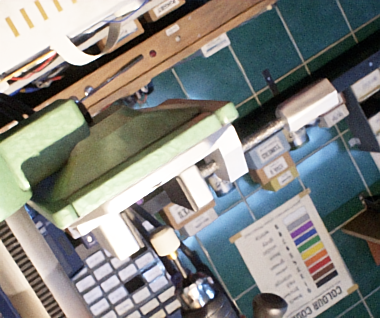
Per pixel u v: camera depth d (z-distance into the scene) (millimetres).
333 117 3003
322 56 3090
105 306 2805
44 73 2363
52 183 782
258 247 3108
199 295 836
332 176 3160
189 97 2967
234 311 862
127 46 2883
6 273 776
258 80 3032
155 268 2818
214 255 3066
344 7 3091
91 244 2501
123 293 2818
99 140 775
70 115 768
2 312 2314
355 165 3184
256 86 3032
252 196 3080
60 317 783
